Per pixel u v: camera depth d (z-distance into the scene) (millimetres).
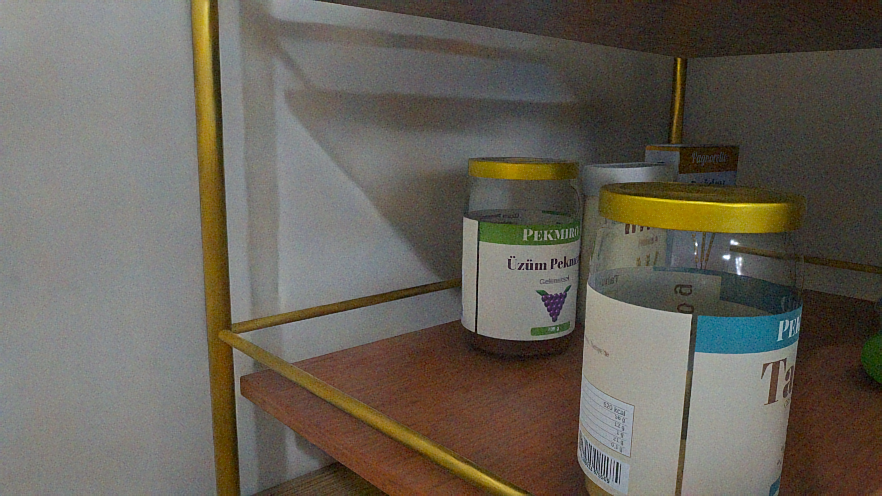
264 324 450
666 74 850
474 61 616
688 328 243
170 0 425
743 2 413
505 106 653
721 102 834
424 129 587
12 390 395
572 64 715
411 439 285
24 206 386
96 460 434
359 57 530
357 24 524
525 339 464
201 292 468
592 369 278
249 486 518
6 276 385
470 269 478
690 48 665
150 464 460
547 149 707
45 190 392
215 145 405
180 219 451
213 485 496
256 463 519
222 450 440
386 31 544
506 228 453
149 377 451
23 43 373
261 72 475
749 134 813
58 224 400
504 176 450
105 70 405
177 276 454
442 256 624
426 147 592
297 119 500
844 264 671
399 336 524
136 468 454
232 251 479
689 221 239
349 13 517
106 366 430
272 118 486
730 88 824
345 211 542
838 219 749
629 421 261
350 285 556
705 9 441
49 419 411
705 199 240
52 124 390
